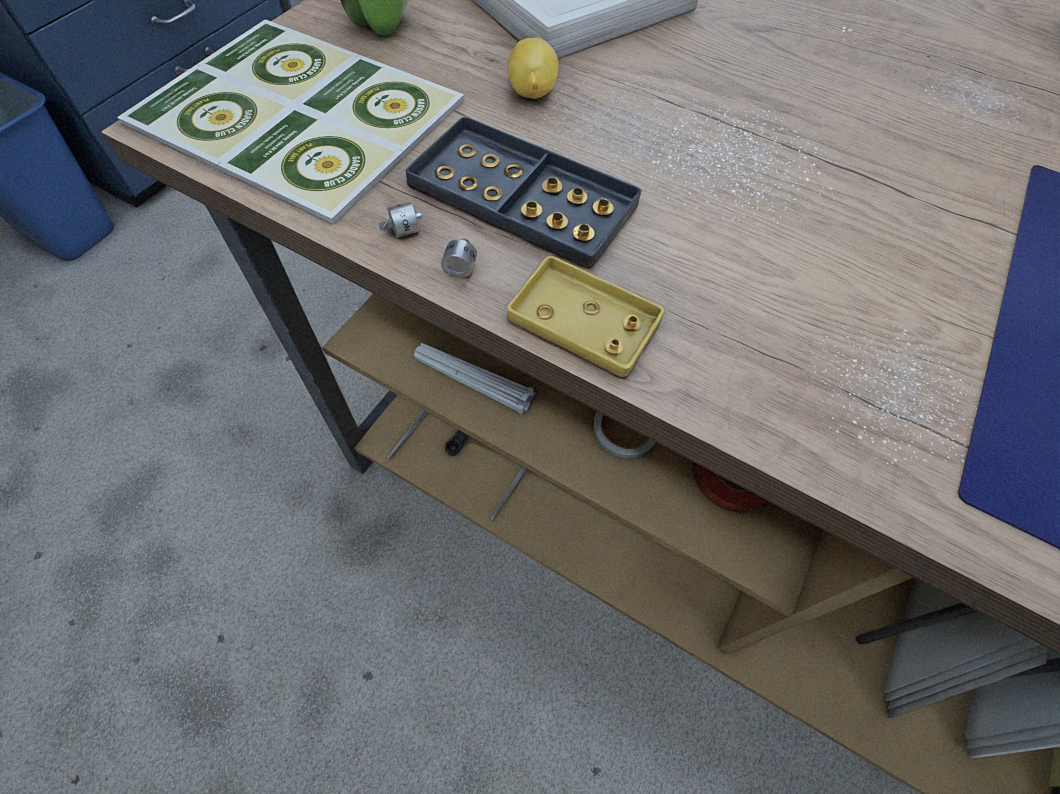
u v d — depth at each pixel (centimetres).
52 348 151.0
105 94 148.9
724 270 52.5
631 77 66.9
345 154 58.0
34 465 134.8
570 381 47.8
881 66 69.4
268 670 114.7
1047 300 51.4
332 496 132.9
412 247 53.0
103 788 104.2
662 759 108.8
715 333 49.0
